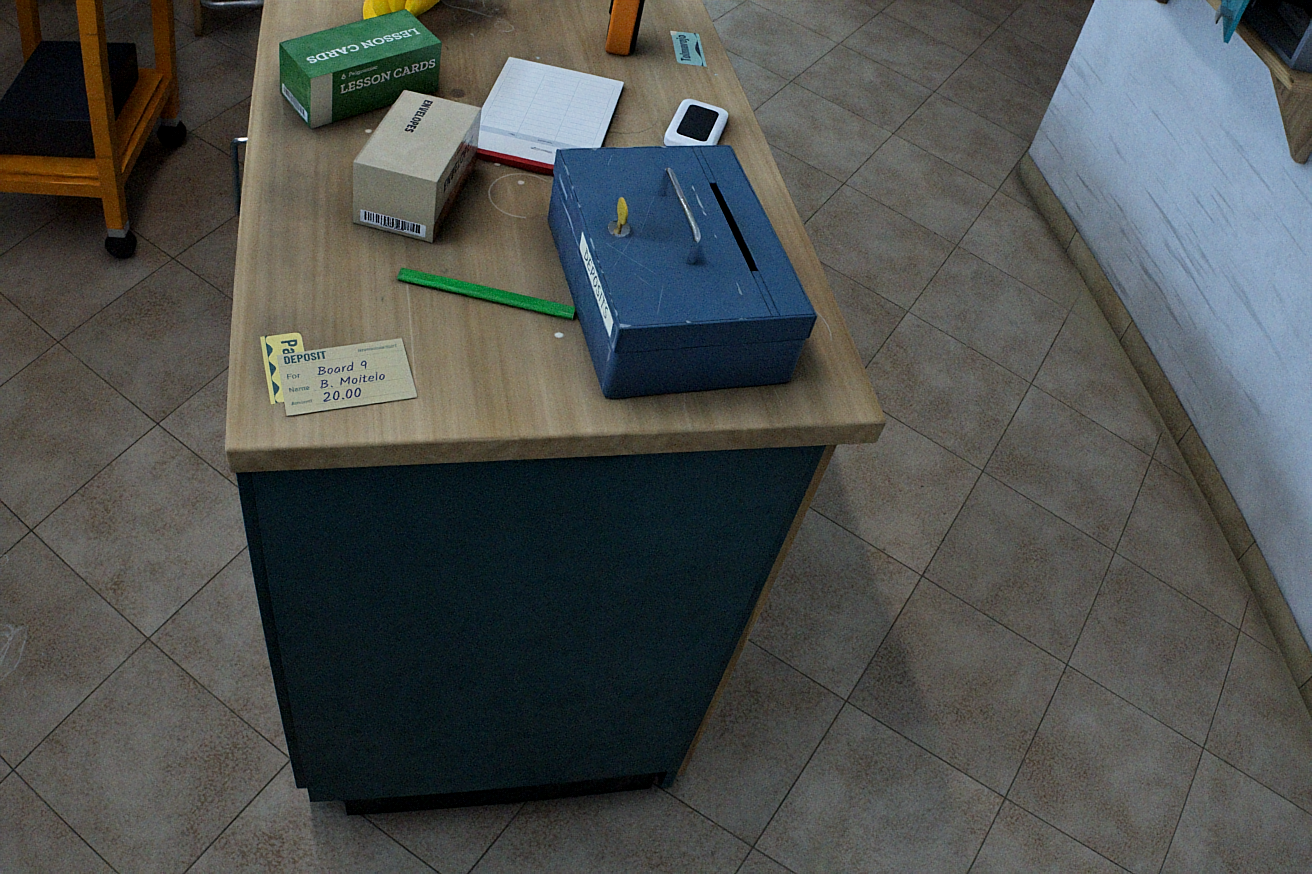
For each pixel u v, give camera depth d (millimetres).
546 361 1110
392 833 1696
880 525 2265
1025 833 1882
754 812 1832
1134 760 2012
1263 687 2171
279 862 1625
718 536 1257
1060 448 2499
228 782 1689
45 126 2140
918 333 2649
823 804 1862
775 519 1255
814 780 1888
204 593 1892
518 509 1146
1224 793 1992
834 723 1965
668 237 1114
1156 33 2531
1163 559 2346
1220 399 2433
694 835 1789
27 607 1794
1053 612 2203
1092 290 2879
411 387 1058
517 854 1715
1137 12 2589
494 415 1056
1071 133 2920
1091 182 2856
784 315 1074
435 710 1438
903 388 2523
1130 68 2646
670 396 1110
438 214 1172
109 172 2163
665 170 1129
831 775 1899
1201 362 2491
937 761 1949
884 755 1940
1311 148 2077
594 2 1566
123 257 2347
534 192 1269
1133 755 2019
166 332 2242
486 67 1414
